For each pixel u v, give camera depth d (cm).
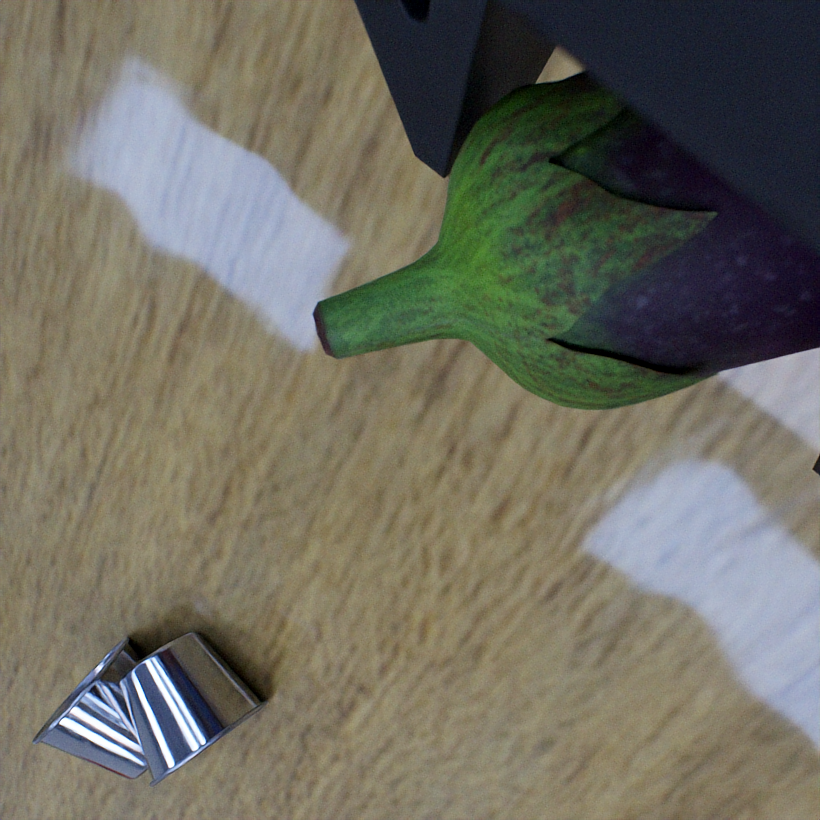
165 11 23.8
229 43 23.5
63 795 41.1
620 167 5.7
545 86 6.2
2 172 28.1
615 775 28.4
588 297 5.8
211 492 30.1
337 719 32.2
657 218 5.6
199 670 30.5
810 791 25.9
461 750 30.5
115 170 26.4
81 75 25.6
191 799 37.5
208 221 25.9
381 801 33.1
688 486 23.6
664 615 25.4
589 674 27.2
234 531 30.4
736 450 22.7
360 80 22.6
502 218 5.9
